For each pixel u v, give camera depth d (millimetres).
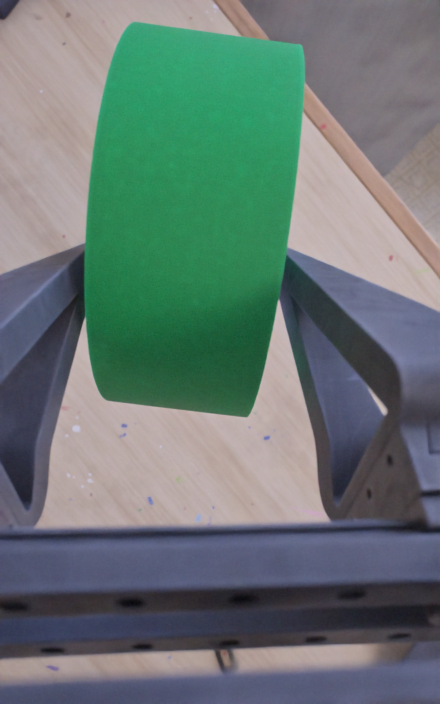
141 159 113
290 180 113
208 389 141
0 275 106
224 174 113
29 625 79
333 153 437
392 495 80
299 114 116
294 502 411
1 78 408
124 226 114
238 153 113
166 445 402
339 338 99
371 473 89
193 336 126
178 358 131
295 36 807
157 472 400
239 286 118
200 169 113
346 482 111
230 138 114
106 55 420
